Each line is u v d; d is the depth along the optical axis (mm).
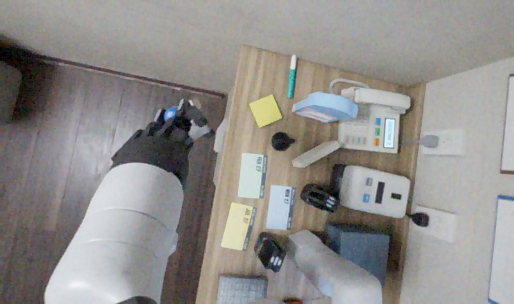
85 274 151
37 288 1286
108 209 190
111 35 882
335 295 491
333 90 828
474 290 587
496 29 512
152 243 184
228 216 741
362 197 690
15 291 1266
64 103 1350
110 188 205
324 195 668
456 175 679
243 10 600
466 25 516
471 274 599
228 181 748
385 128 808
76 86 1365
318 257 610
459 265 629
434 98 791
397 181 714
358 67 804
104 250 162
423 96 825
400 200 713
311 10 556
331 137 819
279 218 771
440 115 760
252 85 776
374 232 741
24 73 1319
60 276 153
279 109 789
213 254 730
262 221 763
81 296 148
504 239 537
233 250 742
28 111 1315
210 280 725
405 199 716
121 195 199
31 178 1304
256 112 764
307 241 703
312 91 813
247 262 748
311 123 808
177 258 1427
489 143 614
